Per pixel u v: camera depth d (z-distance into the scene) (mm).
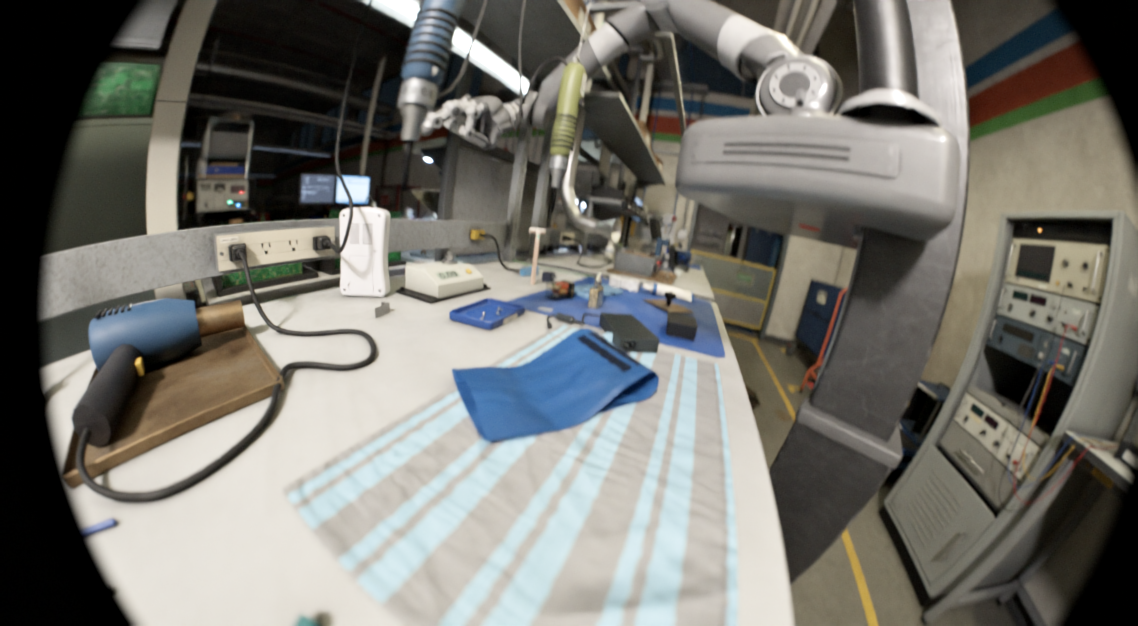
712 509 159
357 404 192
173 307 117
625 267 1133
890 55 103
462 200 855
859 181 149
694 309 728
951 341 1210
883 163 132
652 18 413
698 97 3301
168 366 111
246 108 1855
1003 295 525
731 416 273
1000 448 414
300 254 347
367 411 189
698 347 456
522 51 656
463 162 803
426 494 137
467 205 883
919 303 174
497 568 106
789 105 264
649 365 365
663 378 336
